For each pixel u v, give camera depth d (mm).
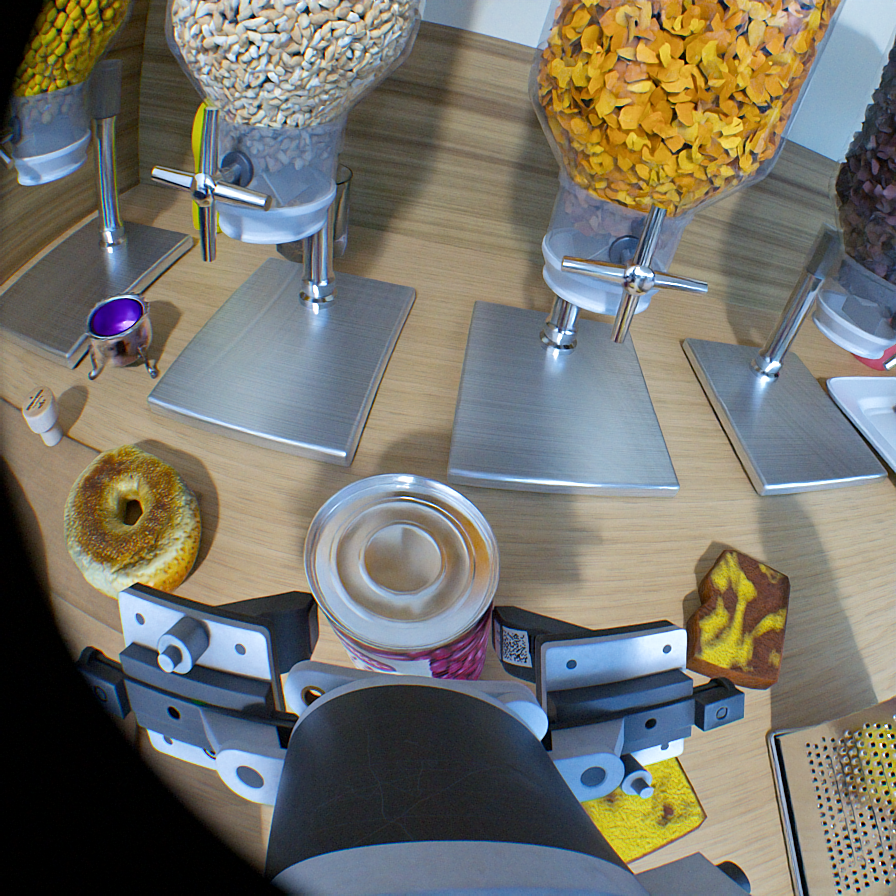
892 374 720
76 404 127
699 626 232
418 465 271
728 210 635
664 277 242
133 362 187
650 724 92
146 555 97
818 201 668
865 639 268
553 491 294
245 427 204
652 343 530
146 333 188
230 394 214
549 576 244
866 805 120
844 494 412
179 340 231
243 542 161
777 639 238
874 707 153
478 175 513
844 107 620
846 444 458
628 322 249
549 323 408
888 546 364
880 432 526
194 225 328
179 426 184
